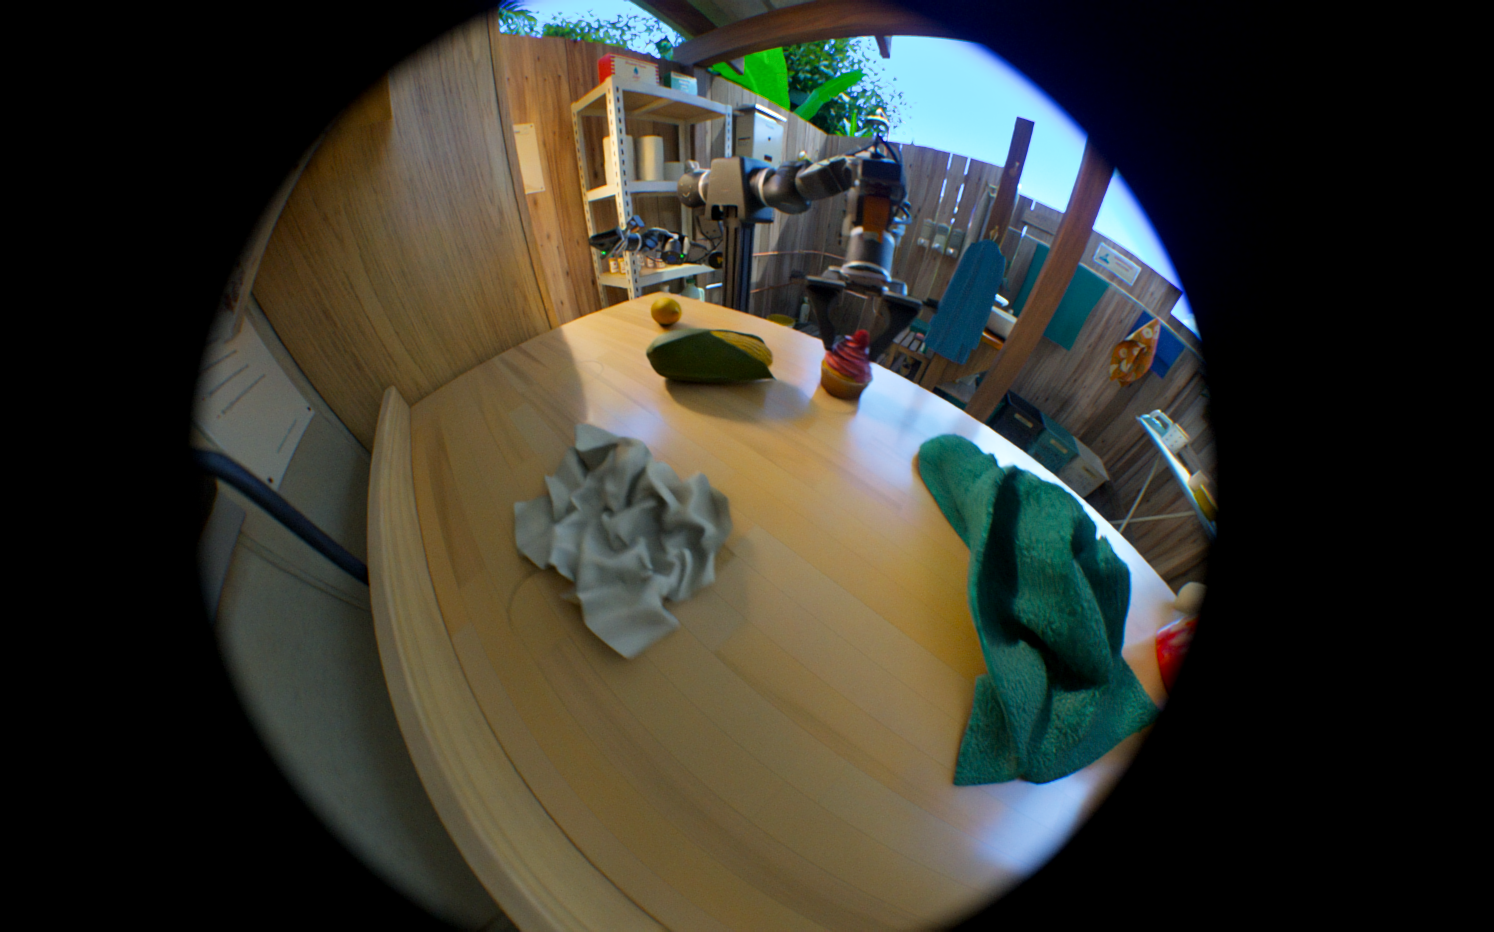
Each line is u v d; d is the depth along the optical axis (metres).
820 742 0.111
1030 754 0.067
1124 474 0.864
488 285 0.345
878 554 0.183
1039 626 0.098
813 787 0.095
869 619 0.154
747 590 0.172
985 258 0.747
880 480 0.227
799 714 0.123
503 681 0.128
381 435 0.210
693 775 0.104
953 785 0.077
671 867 0.068
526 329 0.443
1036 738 0.072
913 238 1.535
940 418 0.289
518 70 0.301
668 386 0.316
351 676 0.102
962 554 0.176
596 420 0.280
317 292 0.143
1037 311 0.482
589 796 0.092
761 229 1.636
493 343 0.410
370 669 0.125
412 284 0.251
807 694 0.129
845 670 0.136
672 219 1.183
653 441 0.258
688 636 0.154
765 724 0.121
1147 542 0.531
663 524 0.175
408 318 0.274
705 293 1.570
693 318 0.461
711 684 0.136
